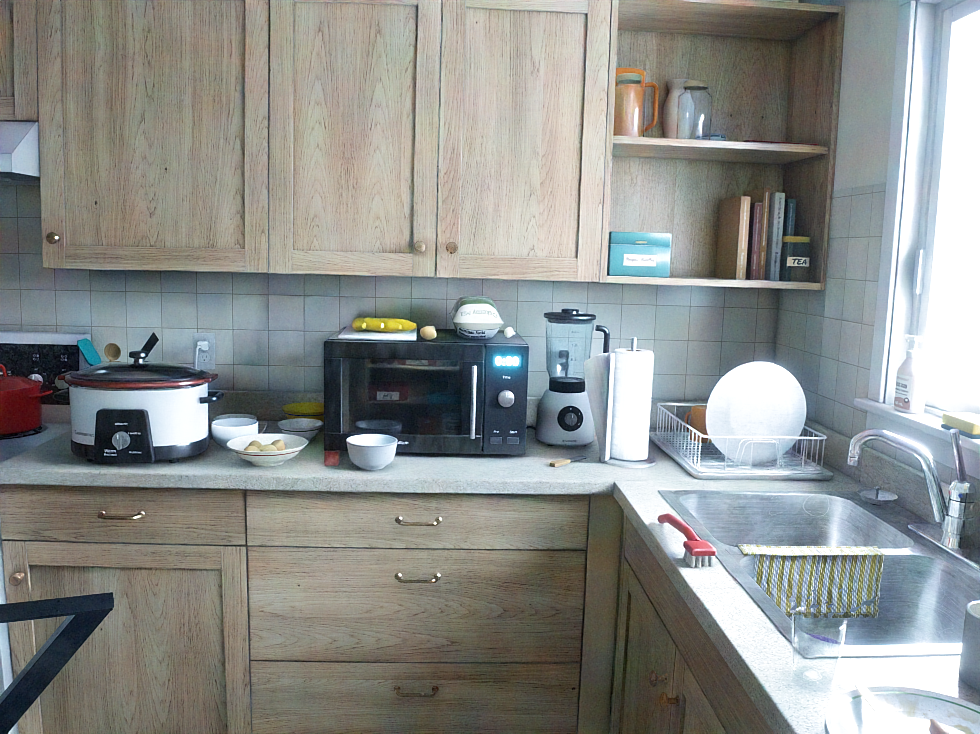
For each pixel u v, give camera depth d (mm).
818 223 2259
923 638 1487
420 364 2097
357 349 2075
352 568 1997
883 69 1946
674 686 1530
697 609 1296
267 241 2148
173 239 2141
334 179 2142
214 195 2131
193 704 2035
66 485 1897
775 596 1484
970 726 897
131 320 2467
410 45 2103
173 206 2129
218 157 2117
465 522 1995
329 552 1988
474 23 2104
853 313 2081
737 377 2044
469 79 2124
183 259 2142
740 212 2316
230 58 2083
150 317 2469
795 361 2431
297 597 2000
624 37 2421
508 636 2044
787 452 2246
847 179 2129
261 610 2000
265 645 2014
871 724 908
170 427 1960
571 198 2182
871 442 1976
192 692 2030
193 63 2080
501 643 2046
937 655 1106
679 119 2368
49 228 2111
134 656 2009
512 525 2003
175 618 2000
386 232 2169
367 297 2496
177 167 2115
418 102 2117
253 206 2133
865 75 2034
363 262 2169
